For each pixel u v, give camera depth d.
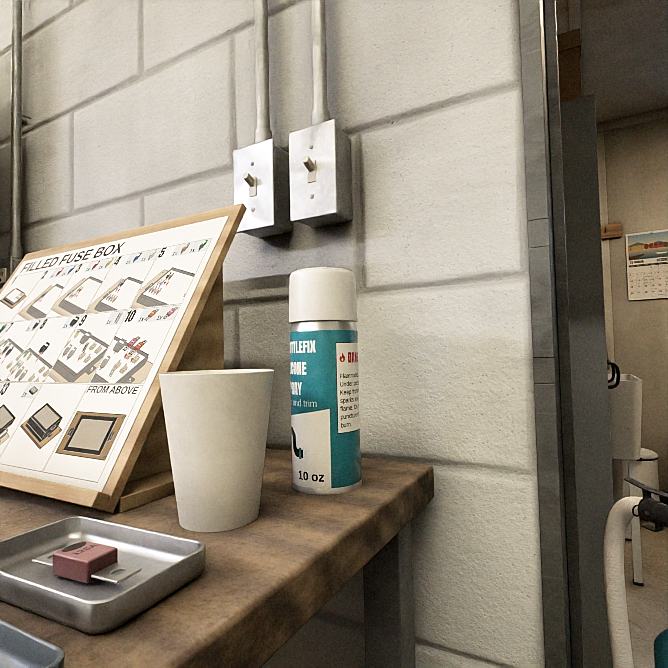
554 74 0.522
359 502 0.367
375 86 0.552
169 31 0.736
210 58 0.690
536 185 0.460
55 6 0.900
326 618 0.571
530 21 0.467
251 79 0.648
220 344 0.507
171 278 0.478
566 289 0.511
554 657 0.443
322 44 0.556
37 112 0.924
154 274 0.498
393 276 0.535
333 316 0.398
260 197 0.574
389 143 0.541
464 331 0.493
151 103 0.754
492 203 0.481
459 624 0.488
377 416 0.541
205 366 0.486
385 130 0.544
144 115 0.762
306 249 0.595
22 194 0.946
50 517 0.349
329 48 0.585
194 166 0.701
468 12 0.498
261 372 0.325
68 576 0.241
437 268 0.509
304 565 0.263
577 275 1.422
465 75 0.498
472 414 0.487
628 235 2.905
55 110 0.892
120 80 0.794
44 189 0.905
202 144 0.694
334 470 0.392
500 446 0.472
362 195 0.560
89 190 0.833
